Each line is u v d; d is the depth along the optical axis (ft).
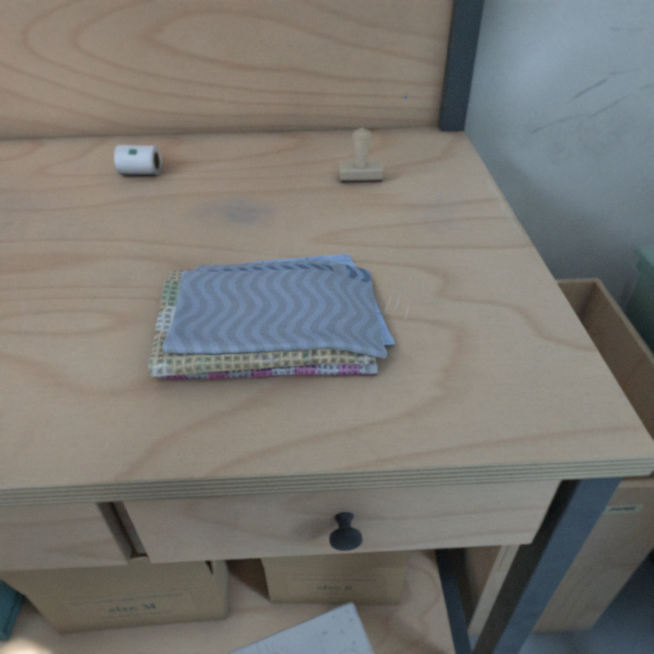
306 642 0.994
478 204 2.384
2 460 1.400
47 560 1.728
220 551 1.745
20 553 1.691
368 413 1.506
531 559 1.951
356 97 2.930
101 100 2.875
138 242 2.177
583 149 3.319
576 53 2.957
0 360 1.677
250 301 1.734
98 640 3.213
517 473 1.412
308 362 1.563
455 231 2.218
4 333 1.771
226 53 2.757
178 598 3.059
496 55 2.944
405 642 3.190
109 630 3.254
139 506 1.553
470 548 3.578
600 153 3.341
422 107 2.983
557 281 3.506
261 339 1.580
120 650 3.172
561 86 3.068
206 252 2.118
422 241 2.164
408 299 1.886
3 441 1.446
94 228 2.261
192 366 1.532
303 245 2.150
